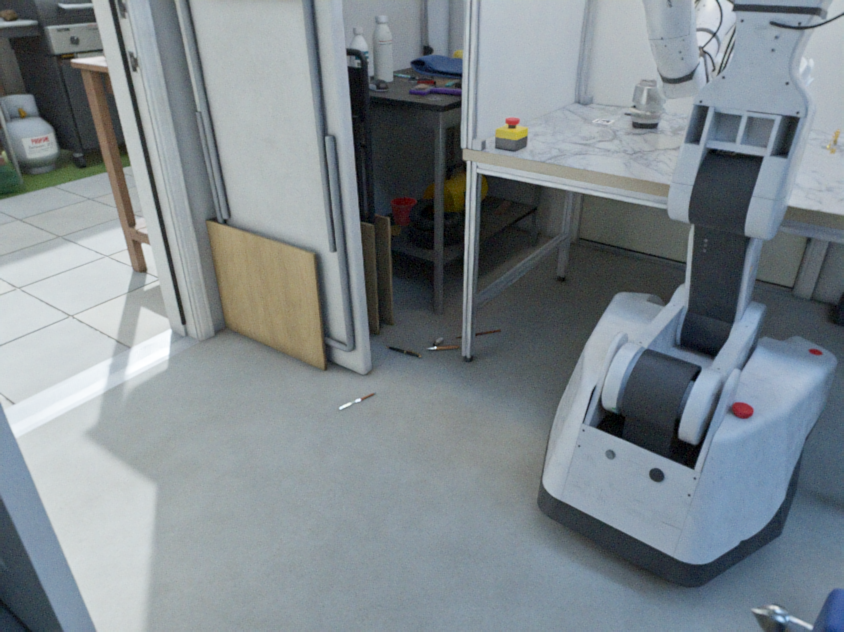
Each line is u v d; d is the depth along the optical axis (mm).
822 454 1726
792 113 1124
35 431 1826
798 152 1166
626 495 1337
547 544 1467
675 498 1277
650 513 1311
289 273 1981
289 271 1976
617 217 2838
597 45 2218
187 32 1791
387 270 2234
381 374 2068
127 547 1465
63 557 985
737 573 1395
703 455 1246
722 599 1339
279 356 2164
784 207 1239
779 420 1288
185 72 1921
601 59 2229
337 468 1688
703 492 1247
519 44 1875
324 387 2007
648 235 2789
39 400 1948
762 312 1475
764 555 1437
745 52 1142
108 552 1453
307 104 1674
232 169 1984
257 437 1799
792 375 1397
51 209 3446
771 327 2317
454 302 2496
